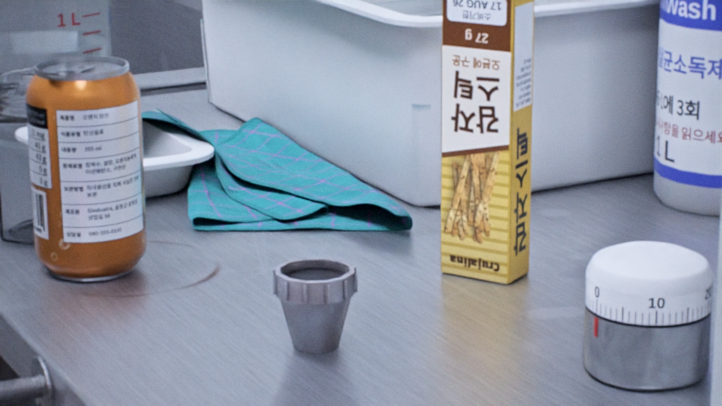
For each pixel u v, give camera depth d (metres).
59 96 0.972
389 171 1.167
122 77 0.988
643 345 0.833
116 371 0.873
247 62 1.352
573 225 1.109
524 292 0.984
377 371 0.870
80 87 0.972
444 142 0.995
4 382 0.887
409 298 0.976
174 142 1.219
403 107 1.132
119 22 2.096
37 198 0.999
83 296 0.984
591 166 1.195
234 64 1.376
